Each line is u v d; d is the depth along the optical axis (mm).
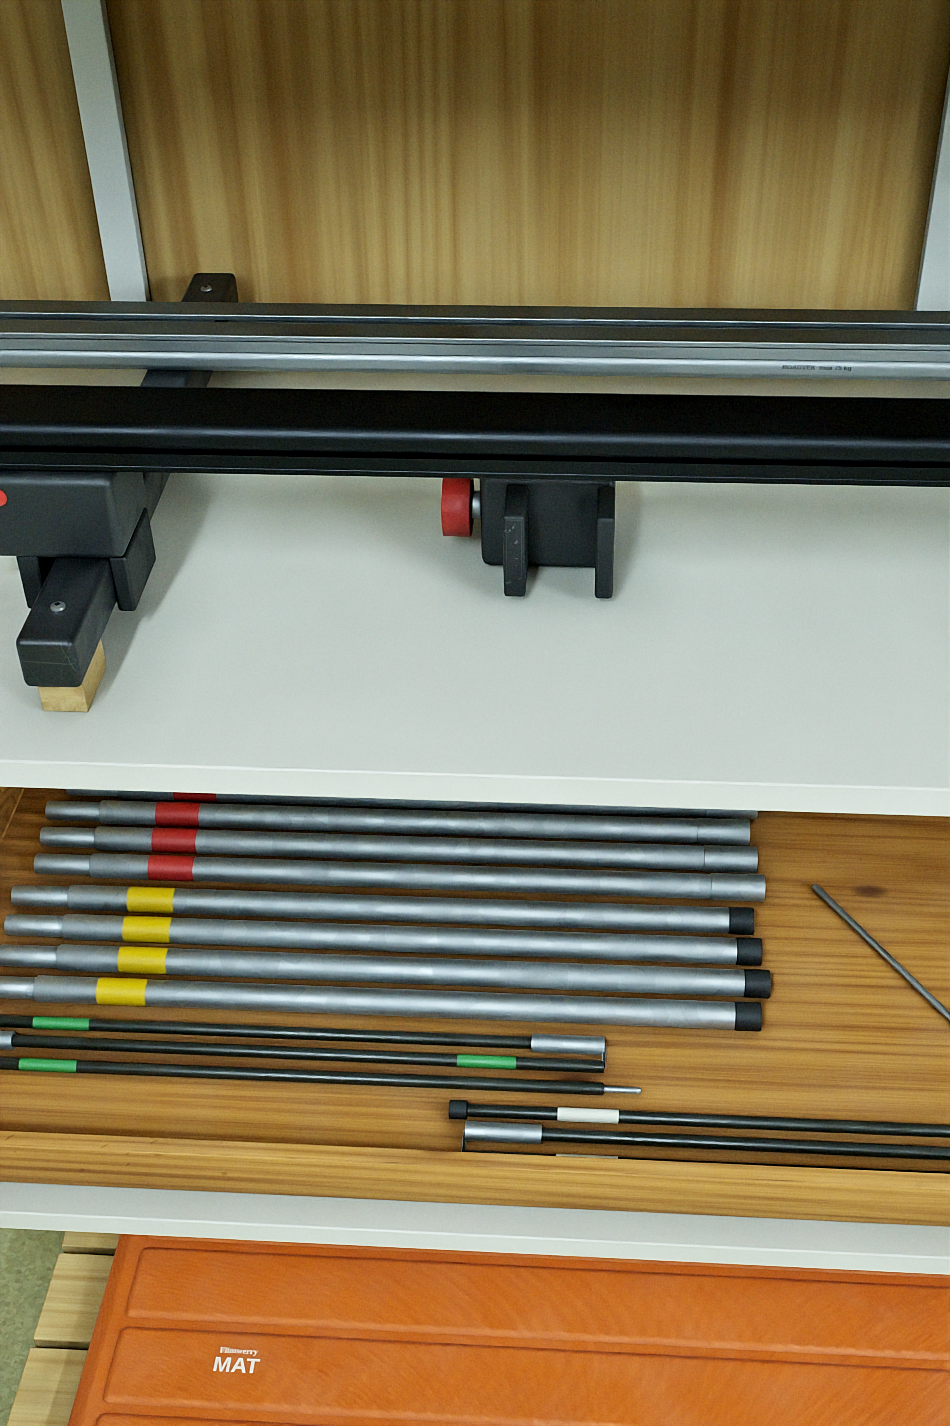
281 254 1196
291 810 1340
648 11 1077
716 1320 1402
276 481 1049
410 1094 1139
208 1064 1163
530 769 827
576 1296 1422
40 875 1314
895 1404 1341
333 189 1164
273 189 1167
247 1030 1174
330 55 1108
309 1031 1171
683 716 857
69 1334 1437
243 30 1102
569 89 1111
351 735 851
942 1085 1136
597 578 922
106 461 852
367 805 1363
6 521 871
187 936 1242
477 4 1081
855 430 821
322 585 957
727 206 1152
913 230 1153
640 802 828
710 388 1134
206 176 1165
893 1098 1129
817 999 1198
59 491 858
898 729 846
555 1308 1413
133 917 1251
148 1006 1206
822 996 1201
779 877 1296
